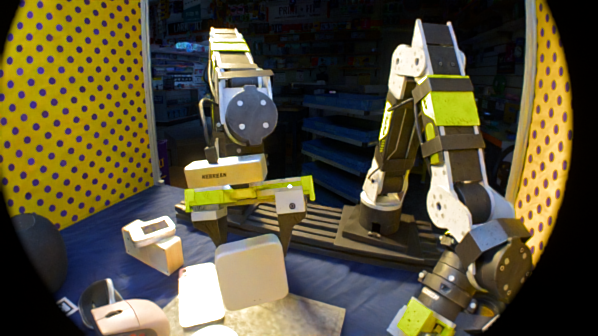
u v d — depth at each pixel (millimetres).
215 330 340
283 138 2381
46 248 372
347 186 1607
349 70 4735
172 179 1481
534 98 483
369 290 459
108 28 717
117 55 758
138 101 850
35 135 545
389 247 511
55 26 568
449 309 254
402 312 241
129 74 807
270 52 5194
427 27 366
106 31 712
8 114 475
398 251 503
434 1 3925
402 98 434
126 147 814
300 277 499
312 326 382
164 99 6118
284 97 4647
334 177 1888
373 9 4395
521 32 1769
